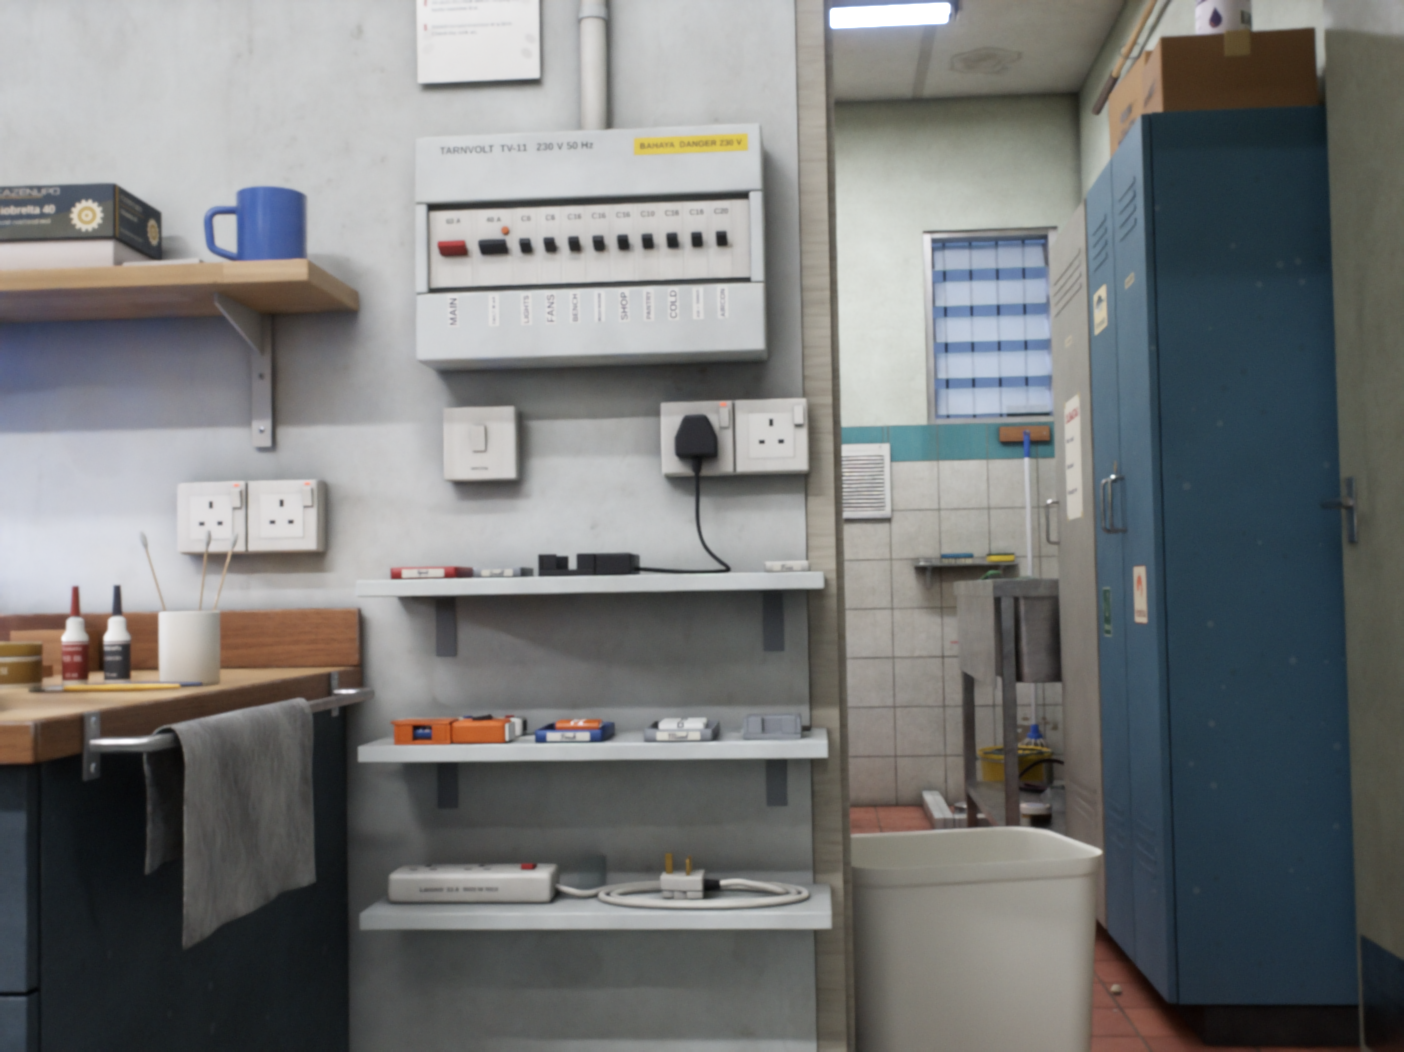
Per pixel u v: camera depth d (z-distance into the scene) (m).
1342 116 2.759
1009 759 4.101
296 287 1.654
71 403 1.830
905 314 6.154
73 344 1.833
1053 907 2.095
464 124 1.807
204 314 1.799
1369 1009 2.716
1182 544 2.883
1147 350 2.908
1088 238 3.502
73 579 1.821
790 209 1.772
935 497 6.114
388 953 1.773
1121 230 3.127
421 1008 1.767
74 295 1.675
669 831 1.754
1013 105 6.155
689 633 1.761
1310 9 3.284
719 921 1.590
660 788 1.756
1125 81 3.347
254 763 1.282
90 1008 1.148
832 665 1.751
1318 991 2.830
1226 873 2.852
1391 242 2.548
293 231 1.686
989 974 2.076
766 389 1.766
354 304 1.783
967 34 5.475
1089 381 3.532
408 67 1.815
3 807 1.066
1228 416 2.886
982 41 5.548
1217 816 2.857
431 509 1.791
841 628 1.782
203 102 1.833
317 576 1.798
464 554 1.785
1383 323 2.590
